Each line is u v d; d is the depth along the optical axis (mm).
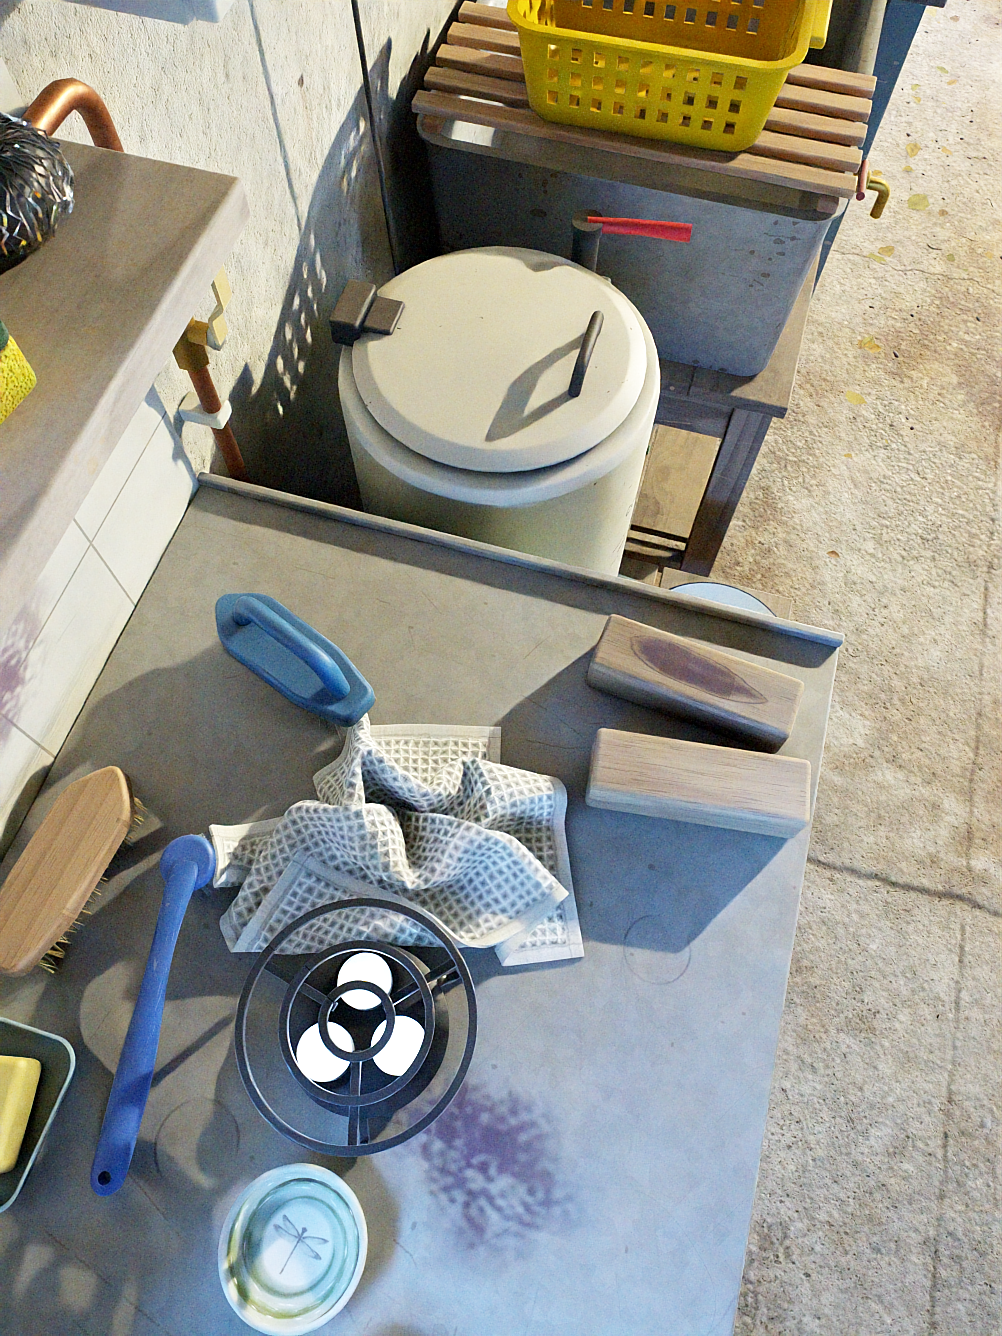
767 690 755
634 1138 656
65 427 368
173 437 826
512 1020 689
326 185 1015
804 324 1358
